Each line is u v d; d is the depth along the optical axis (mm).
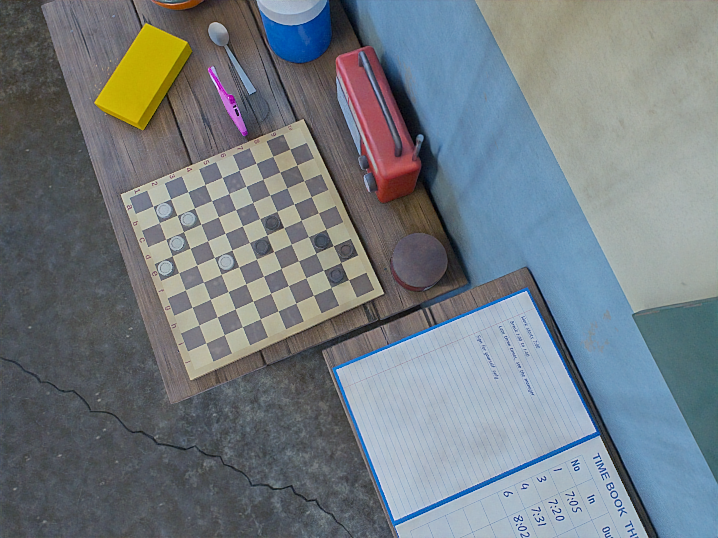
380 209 968
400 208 968
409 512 593
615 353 533
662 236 391
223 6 1051
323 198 959
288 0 884
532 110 506
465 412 618
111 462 1581
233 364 913
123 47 1034
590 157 442
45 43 1859
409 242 893
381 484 601
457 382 627
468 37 580
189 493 1564
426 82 775
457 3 574
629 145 388
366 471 1576
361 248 940
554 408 617
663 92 336
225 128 999
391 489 599
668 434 494
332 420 1605
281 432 1598
